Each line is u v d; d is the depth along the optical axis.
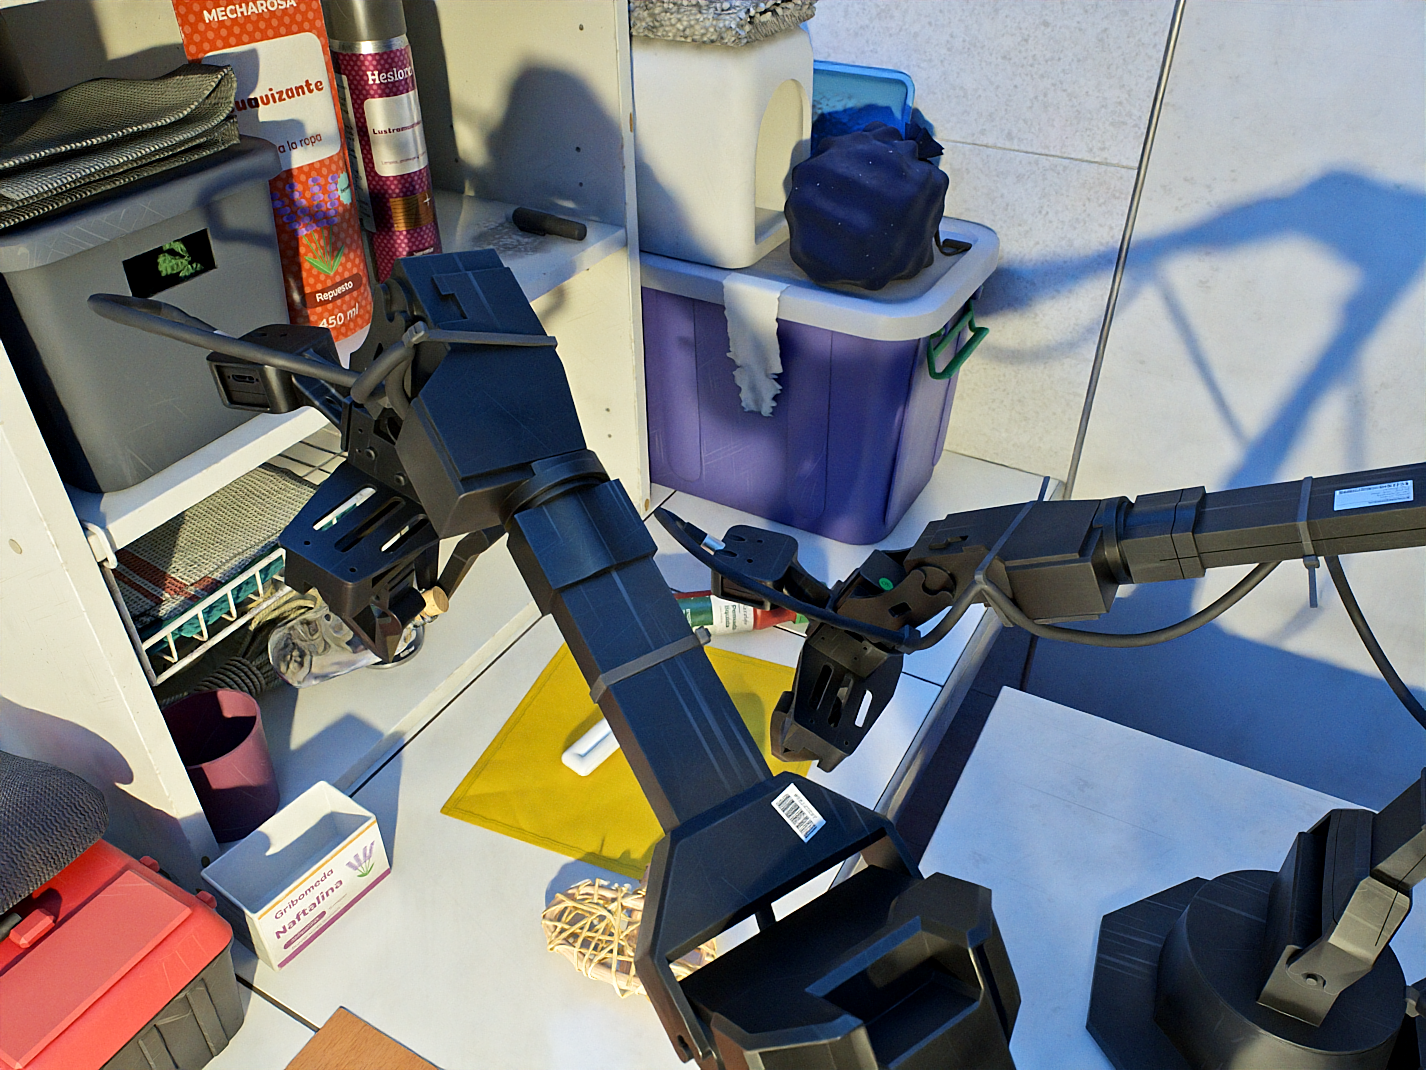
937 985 0.338
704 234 1.048
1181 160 1.023
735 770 0.391
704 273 1.041
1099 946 0.748
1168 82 0.994
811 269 1.018
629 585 0.412
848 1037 0.307
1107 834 0.835
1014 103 1.071
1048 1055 0.696
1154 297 1.101
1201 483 1.179
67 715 0.746
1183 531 0.524
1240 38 0.949
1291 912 0.619
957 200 1.150
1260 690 1.275
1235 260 1.045
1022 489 1.249
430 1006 0.744
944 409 1.193
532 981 0.758
